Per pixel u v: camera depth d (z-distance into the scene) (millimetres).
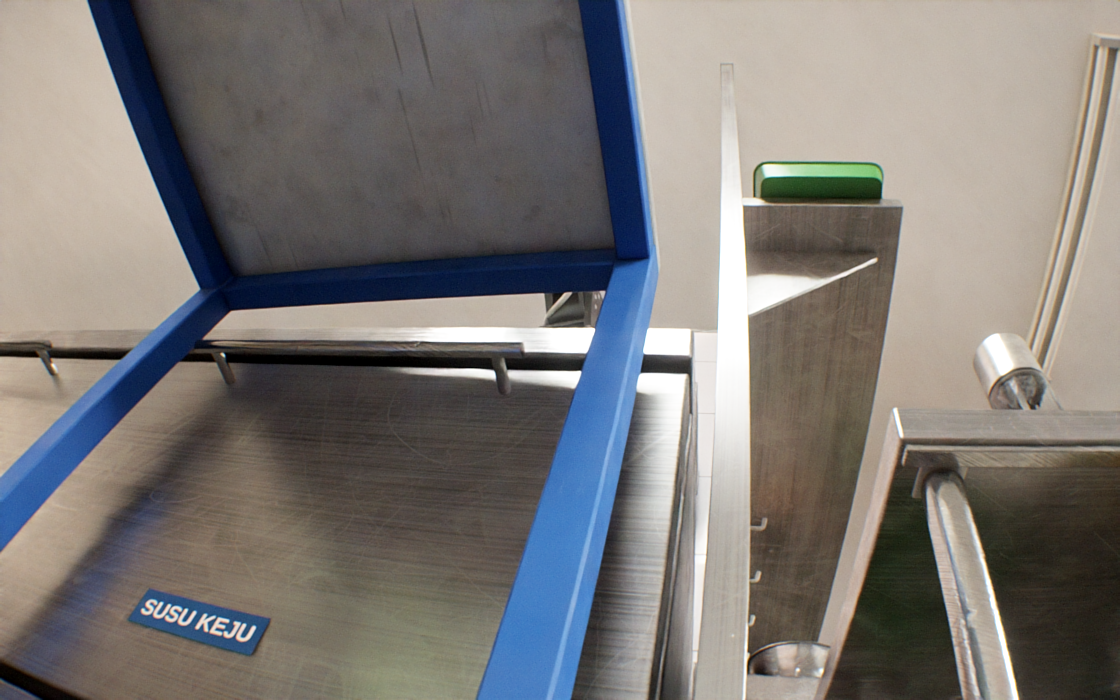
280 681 316
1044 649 509
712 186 2062
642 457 426
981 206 1888
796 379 1138
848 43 1714
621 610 334
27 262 2924
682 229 2170
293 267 585
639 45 1851
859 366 1096
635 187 452
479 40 437
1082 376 2130
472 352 479
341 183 525
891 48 1691
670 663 392
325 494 432
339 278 551
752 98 1873
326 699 306
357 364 570
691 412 528
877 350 1070
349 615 349
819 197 974
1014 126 1721
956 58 1658
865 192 952
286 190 538
